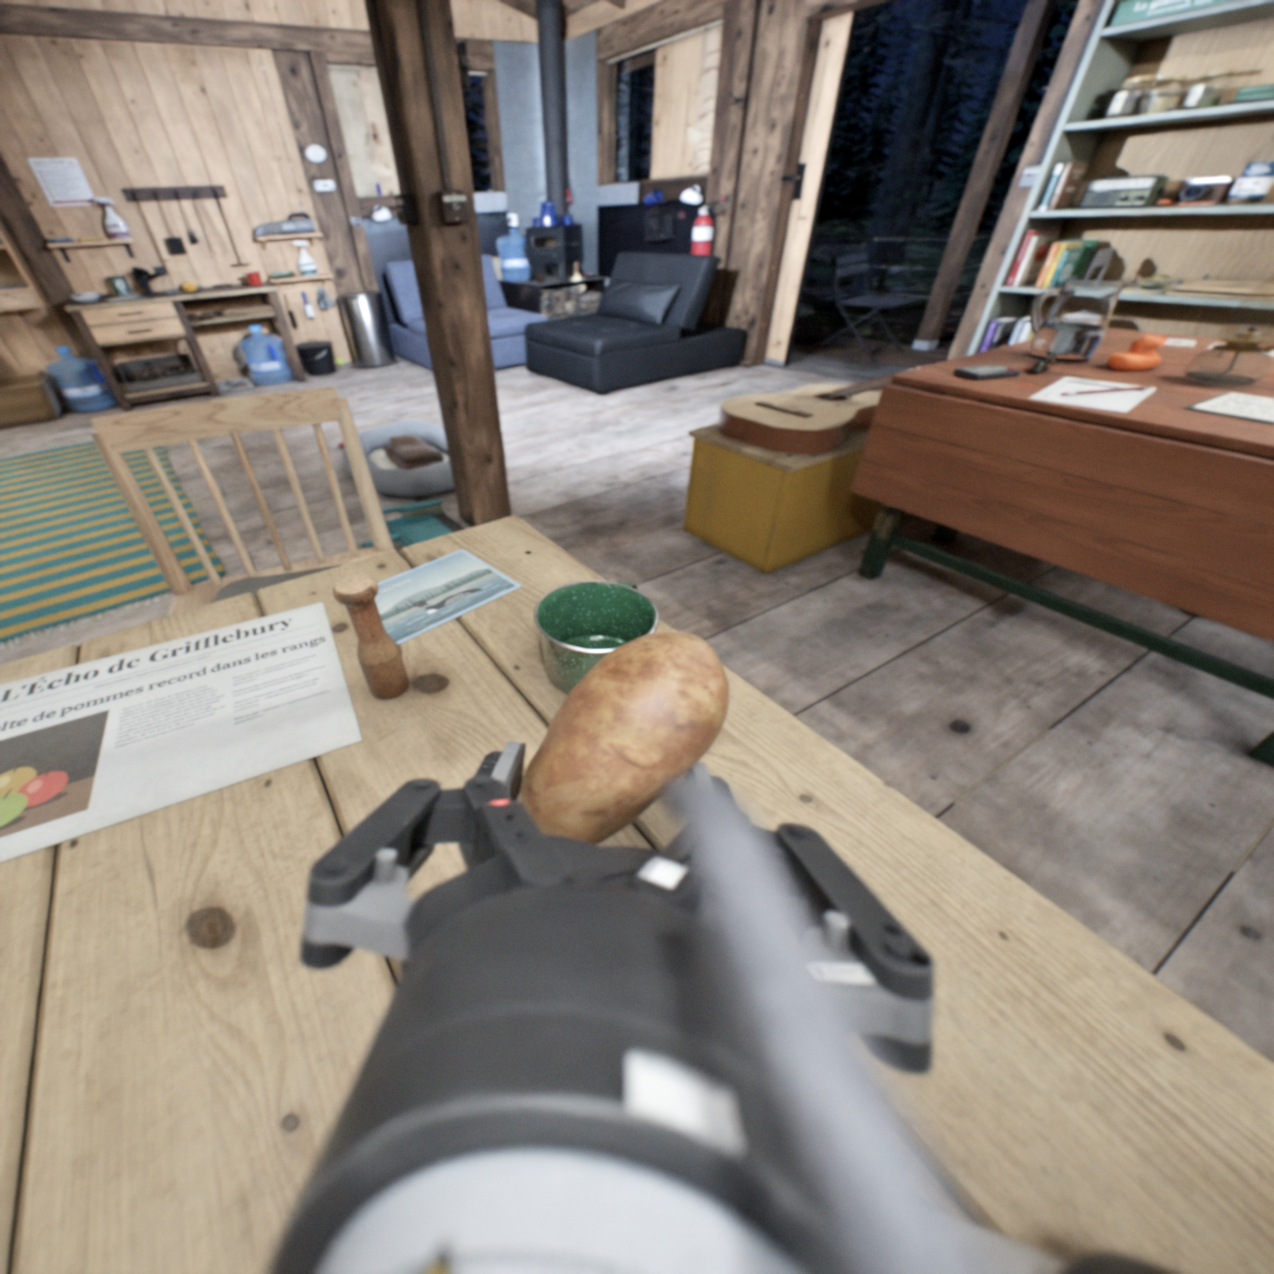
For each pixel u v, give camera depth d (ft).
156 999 0.968
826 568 5.662
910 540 5.026
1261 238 6.232
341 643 1.758
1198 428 3.171
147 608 5.644
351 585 1.343
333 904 0.454
